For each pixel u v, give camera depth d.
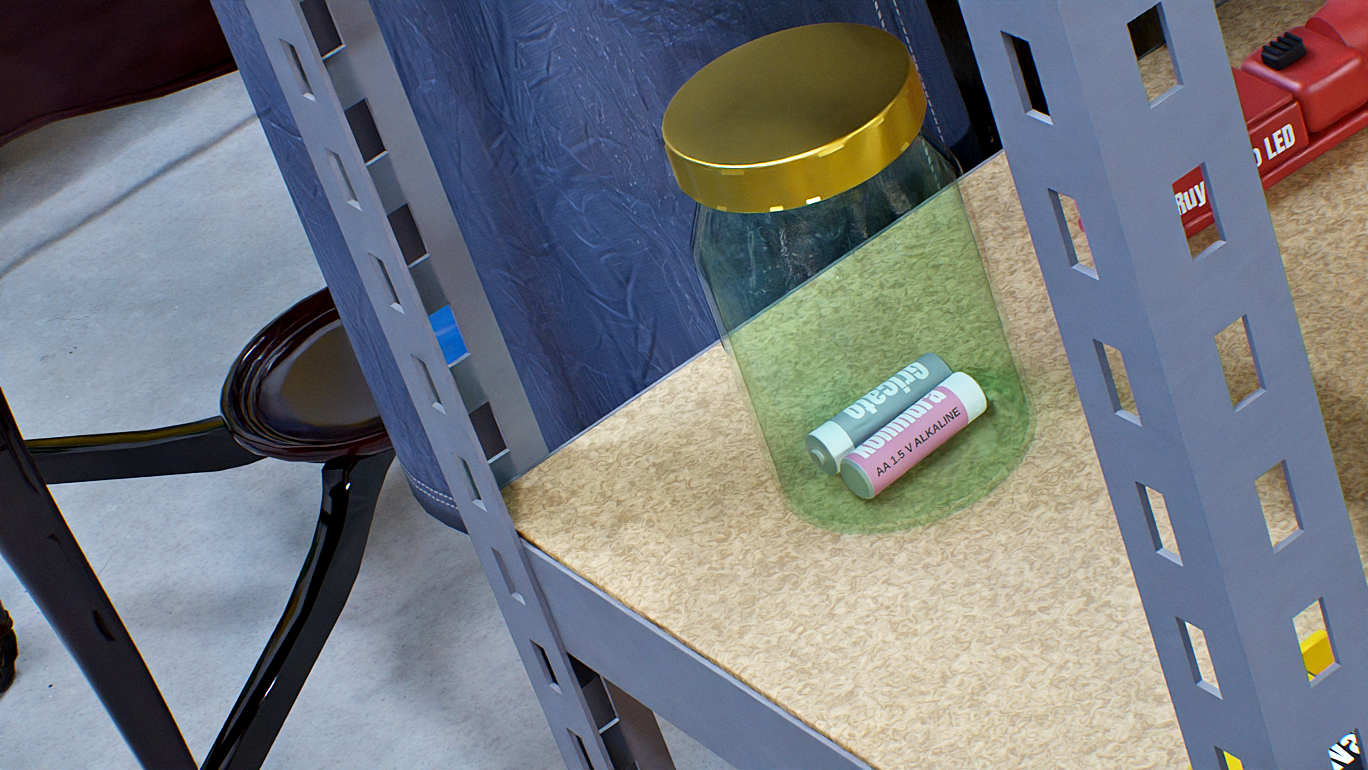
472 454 1.202
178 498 2.950
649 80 1.415
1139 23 1.437
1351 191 1.234
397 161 1.187
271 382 2.561
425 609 2.736
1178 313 0.800
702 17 1.365
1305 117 1.249
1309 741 0.865
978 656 1.104
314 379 2.548
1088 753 1.056
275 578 2.824
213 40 2.083
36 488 2.118
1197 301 0.802
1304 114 1.248
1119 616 1.099
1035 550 1.135
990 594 1.125
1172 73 1.324
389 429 1.893
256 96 1.790
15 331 3.234
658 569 1.184
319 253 1.837
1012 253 1.265
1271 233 0.807
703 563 1.179
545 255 1.607
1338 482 0.843
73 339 3.194
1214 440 0.817
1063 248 0.809
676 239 1.486
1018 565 1.132
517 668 2.648
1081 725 1.066
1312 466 0.837
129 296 3.223
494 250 1.658
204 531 2.902
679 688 1.171
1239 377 1.173
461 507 1.241
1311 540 0.844
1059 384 1.198
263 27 1.142
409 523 2.829
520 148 1.570
